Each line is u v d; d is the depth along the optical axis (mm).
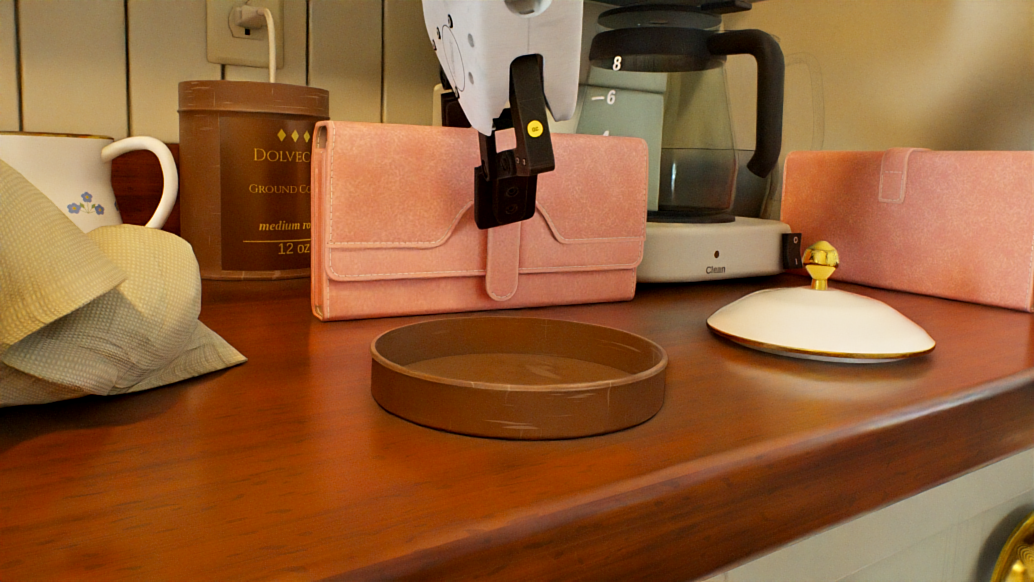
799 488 246
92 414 245
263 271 517
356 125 383
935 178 532
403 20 813
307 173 529
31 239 207
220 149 504
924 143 772
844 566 315
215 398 265
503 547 181
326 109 548
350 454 219
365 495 193
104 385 240
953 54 746
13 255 204
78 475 199
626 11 562
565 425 234
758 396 288
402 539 171
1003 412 323
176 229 700
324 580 157
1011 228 492
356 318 401
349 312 396
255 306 430
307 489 195
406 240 399
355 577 161
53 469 202
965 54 737
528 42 313
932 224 535
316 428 239
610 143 453
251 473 204
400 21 811
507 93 328
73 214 368
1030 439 342
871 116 816
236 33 713
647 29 552
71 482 195
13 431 228
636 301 485
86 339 233
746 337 357
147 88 683
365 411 257
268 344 344
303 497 190
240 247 511
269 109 506
